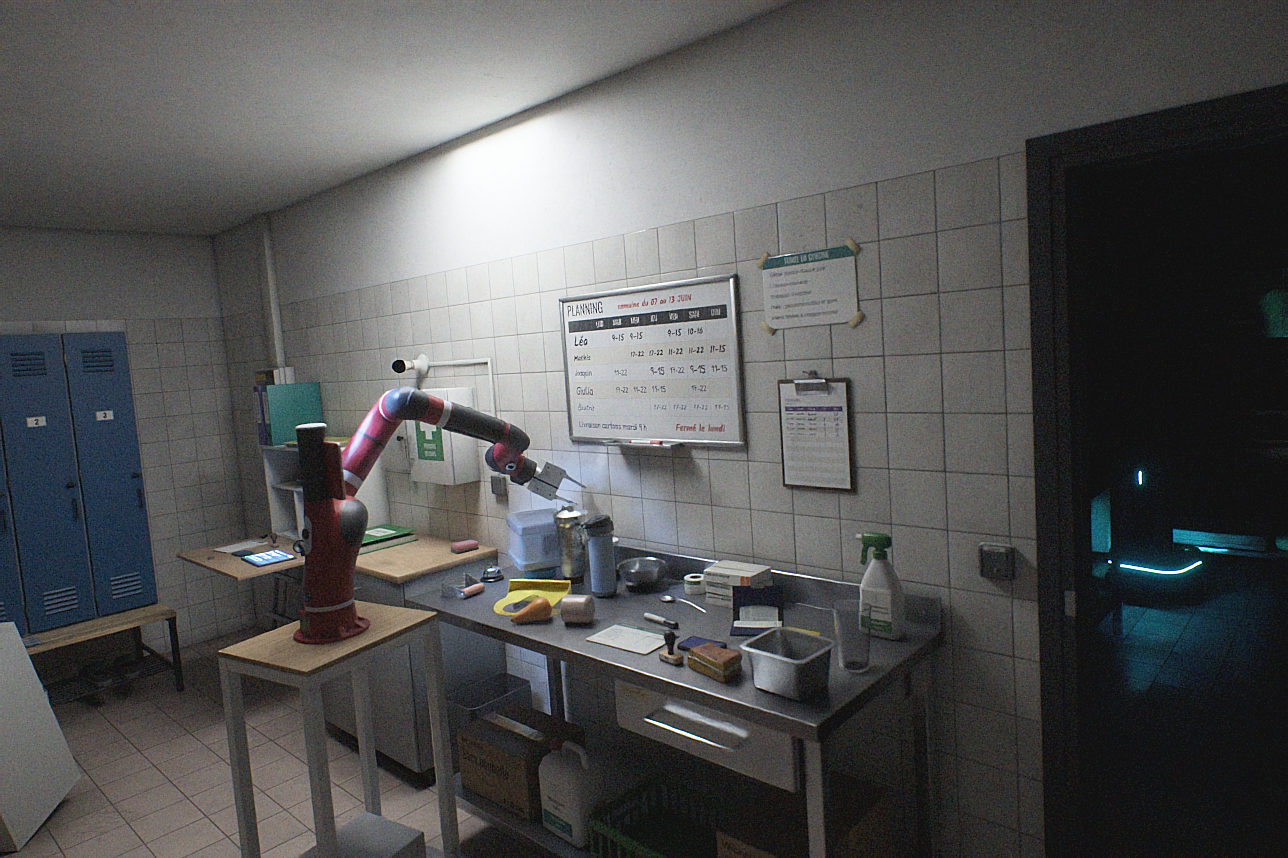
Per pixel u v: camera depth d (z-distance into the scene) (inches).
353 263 154.89
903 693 80.77
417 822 114.90
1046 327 71.76
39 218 166.39
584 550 105.64
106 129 111.62
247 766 88.35
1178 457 219.21
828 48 83.31
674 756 110.00
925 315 79.41
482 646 130.93
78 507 164.62
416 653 121.89
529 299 120.30
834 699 67.41
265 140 122.17
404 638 90.56
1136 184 218.93
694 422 100.77
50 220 169.12
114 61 88.35
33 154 121.01
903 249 80.20
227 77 95.41
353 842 94.48
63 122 107.42
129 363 188.08
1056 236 70.52
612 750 113.37
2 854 113.96
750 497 96.45
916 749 81.70
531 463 110.42
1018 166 72.15
